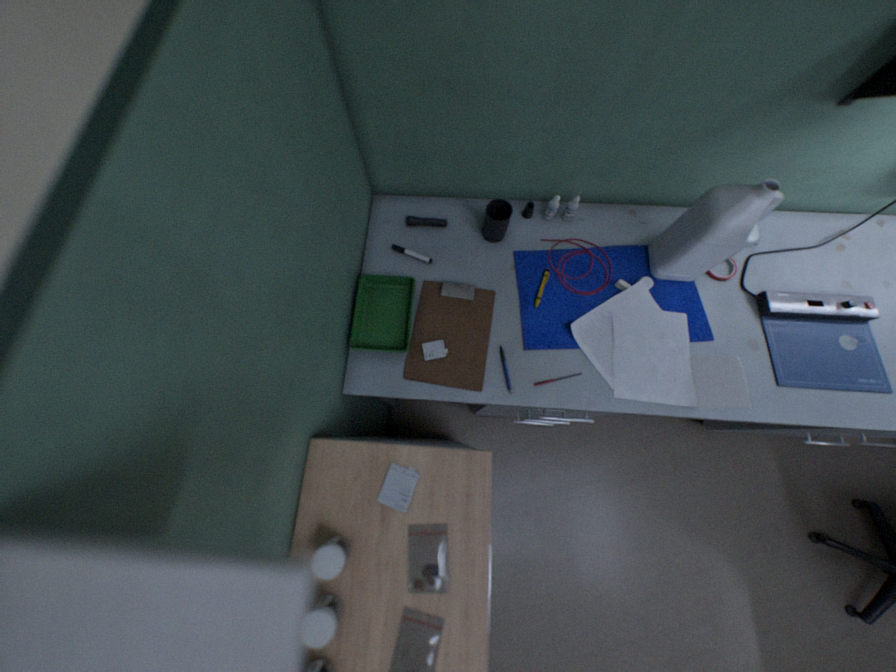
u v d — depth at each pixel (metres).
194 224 0.321
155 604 0.153
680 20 0.543
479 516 0.583
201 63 0.318
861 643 1.272
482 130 0.762
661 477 1.467
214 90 0.336
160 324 0.290
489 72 0.640
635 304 0.855
